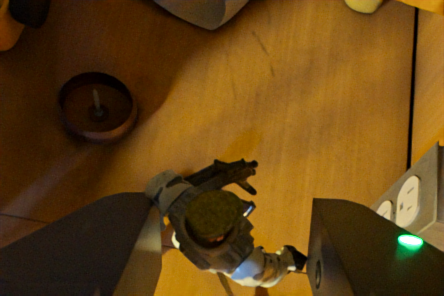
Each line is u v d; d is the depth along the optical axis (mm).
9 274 100
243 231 130
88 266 104
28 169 375
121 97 407
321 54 465
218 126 421
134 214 132
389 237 128
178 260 385
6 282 85
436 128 424
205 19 441
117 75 411
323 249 134
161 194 133
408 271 111
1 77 388
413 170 337
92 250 111
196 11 439
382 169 449
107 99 404
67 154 385
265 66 447
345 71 467
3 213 363
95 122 396
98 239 117
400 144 461
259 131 429
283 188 421
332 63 465
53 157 382
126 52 418
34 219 367
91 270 103
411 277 108
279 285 399
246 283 136
